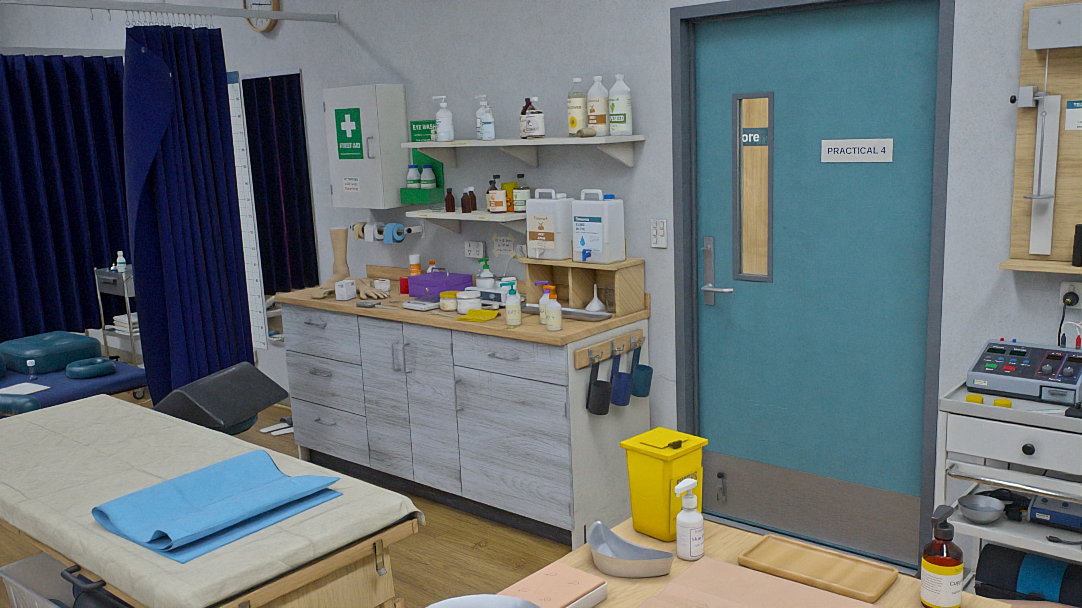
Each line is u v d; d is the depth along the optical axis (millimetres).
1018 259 2973
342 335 4442
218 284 4500
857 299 3458
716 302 3850
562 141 3751
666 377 3976
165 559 2270
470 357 3896
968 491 3013
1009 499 2966
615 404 3744
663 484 1760
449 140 4188
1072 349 2803
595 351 3674
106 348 6437
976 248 3075
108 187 6438
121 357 7294
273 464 2804
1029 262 2910
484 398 3886
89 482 2819
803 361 3645
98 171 6310
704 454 4024
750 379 3812
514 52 4192
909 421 3415
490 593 3472
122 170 6526
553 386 3622
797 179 3525
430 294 4407
